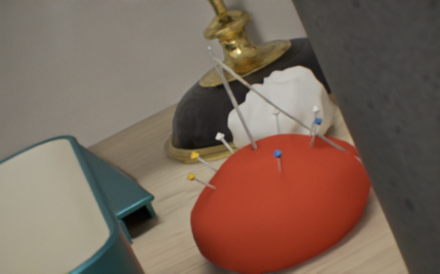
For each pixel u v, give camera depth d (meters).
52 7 0.583
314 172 0.338
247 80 0.485
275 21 0.612
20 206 0.365
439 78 0.180
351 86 0.196
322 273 0.327
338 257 0.333
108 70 0.597
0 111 0.588
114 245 0.240
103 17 0.591
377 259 0.320
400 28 0.180
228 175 0.349
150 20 0.597
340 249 0.337
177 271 0.378
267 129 0.413
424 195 0.195
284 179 0.337
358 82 0.193
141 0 0.593
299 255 0.337
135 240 0.426
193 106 0.494
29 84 0.589
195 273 0.370
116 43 0.595
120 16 0.593
